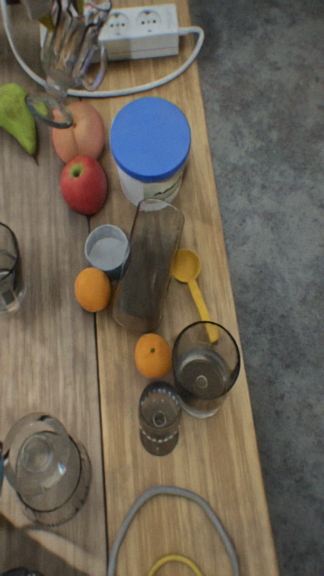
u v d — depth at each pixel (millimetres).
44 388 753
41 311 793
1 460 562
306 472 1464
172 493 699
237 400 748
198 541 685
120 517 694
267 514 697
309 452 1483
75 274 815
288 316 1622
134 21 939
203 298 802
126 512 696
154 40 936
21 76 947
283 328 1608
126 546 683
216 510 698
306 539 1407
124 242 821
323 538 1409
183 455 721
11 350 772
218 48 1991
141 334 781
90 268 773
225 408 744
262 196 1770
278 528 1415
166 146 789
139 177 776
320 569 1384
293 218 1741
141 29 937
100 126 835
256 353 1580
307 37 2007
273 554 681
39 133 906
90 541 685
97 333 782
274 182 1789
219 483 709
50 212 853
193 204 859
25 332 782
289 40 2002
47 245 832
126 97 934
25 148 879
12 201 859
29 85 941
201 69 1957
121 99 932
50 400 747
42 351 772
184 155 783
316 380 1553
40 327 785
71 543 684
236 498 703
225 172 1803
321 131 1861
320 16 2041
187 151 787
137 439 728
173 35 933
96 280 757
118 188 869
